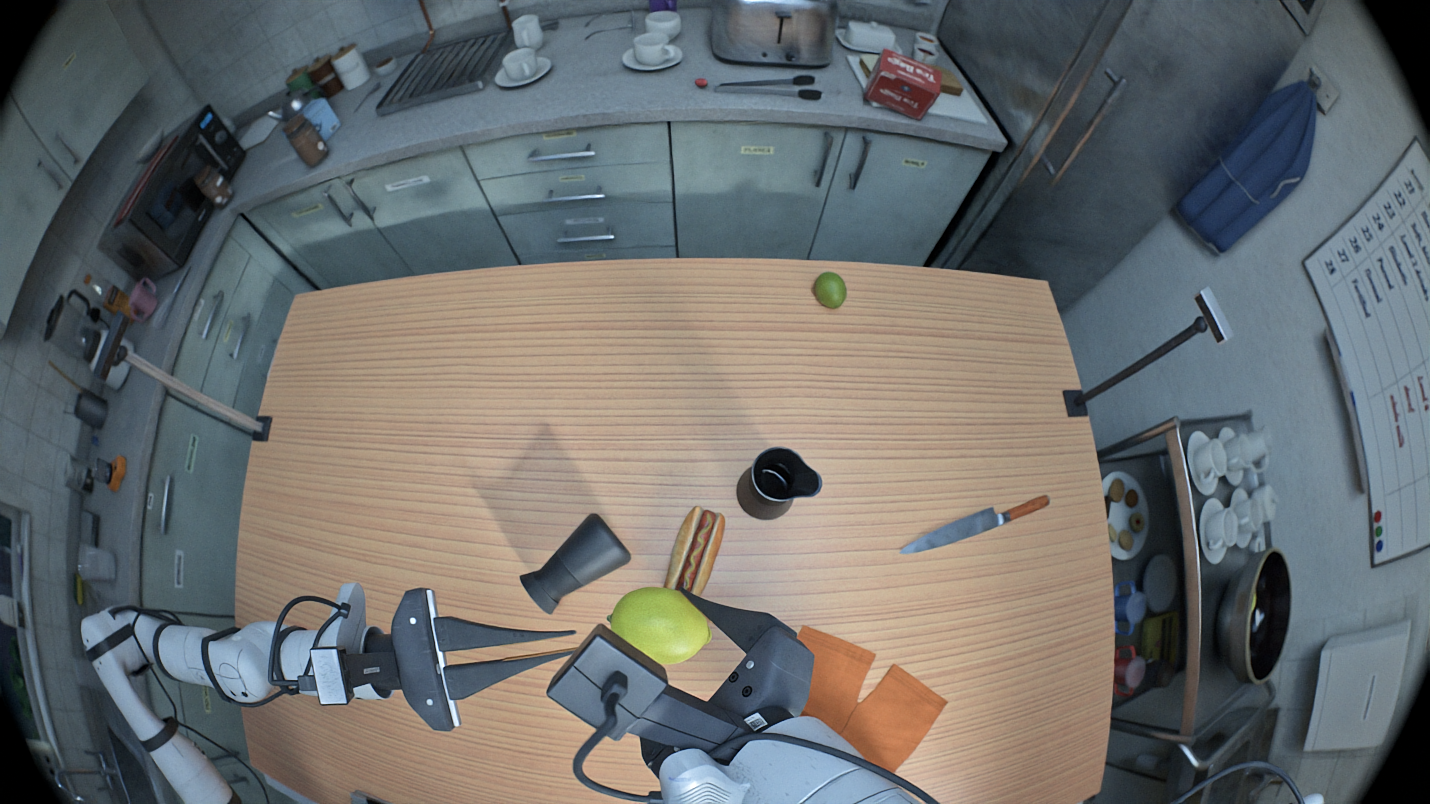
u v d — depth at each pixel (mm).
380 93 962
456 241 1245
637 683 187
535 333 850
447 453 763
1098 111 603
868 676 643
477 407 796
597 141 965
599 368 826
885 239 1323
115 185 522
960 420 801
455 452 765
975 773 563
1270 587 458
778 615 682
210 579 762
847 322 868
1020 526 728
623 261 910
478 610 669
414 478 745
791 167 1064
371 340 845
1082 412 797
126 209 491
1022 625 662
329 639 266
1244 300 680
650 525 730
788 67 941
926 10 1023
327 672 209
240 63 781
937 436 789
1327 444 399
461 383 812
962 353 851
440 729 303
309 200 948
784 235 1319
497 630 363
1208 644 500
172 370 697
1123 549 896
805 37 851
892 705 621
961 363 843
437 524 717
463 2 944
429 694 313
